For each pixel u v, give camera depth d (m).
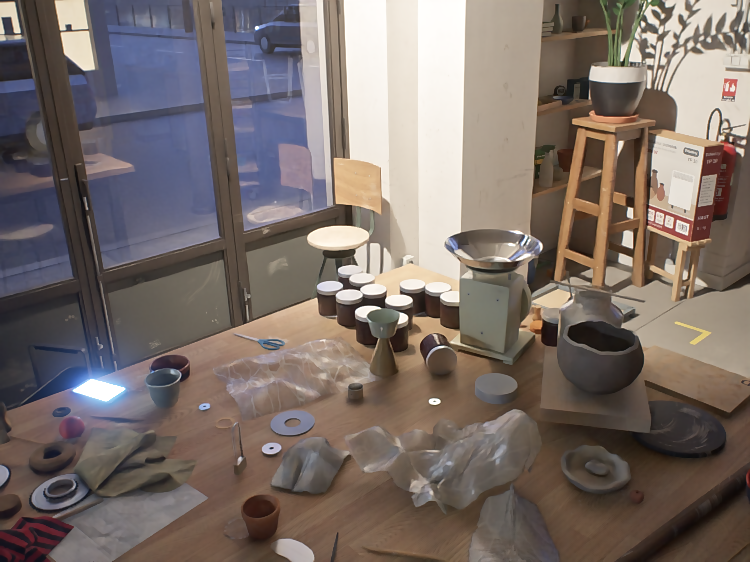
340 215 4.047
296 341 2.194
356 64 3.728
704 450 1.602
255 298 3.825
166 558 1.374
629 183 4.689
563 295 4.347
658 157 4.216
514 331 2.071
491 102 3.700
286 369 2.036
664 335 3.897
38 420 1.826
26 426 1.802
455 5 3.427
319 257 4.052
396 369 1.999
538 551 1.367
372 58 3.628
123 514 1.491
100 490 1.553
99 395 1.911
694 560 1.336
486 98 3.666
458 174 3.710
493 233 2.115
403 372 2.004
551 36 3.996
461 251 2.060
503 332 2.013
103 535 1.435
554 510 1.470
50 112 2.863
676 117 4.341
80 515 1.491
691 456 1.597
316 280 4.083
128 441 1.672
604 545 1.377
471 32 3.462
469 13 3.418
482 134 3.720
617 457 1.564
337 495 1.530
